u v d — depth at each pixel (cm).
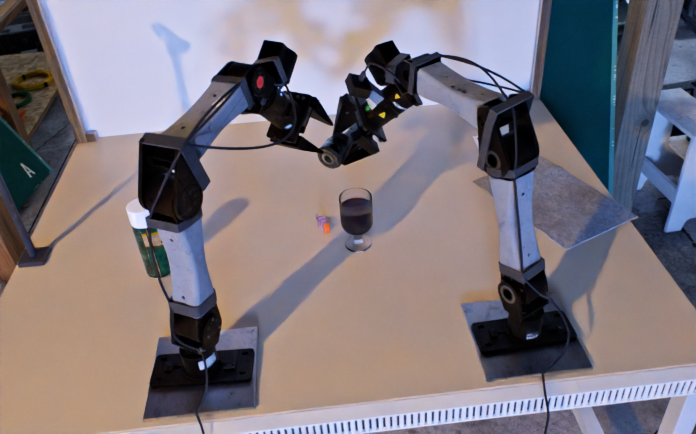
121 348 128.7
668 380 115.4
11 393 121.1
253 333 128.7
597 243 146.4
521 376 116.7
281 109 120.1
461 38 193.6
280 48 117.2
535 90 203.9
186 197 99.6
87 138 197.9
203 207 166.8
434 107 204.4
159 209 100.0
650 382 115.3
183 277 108.9
